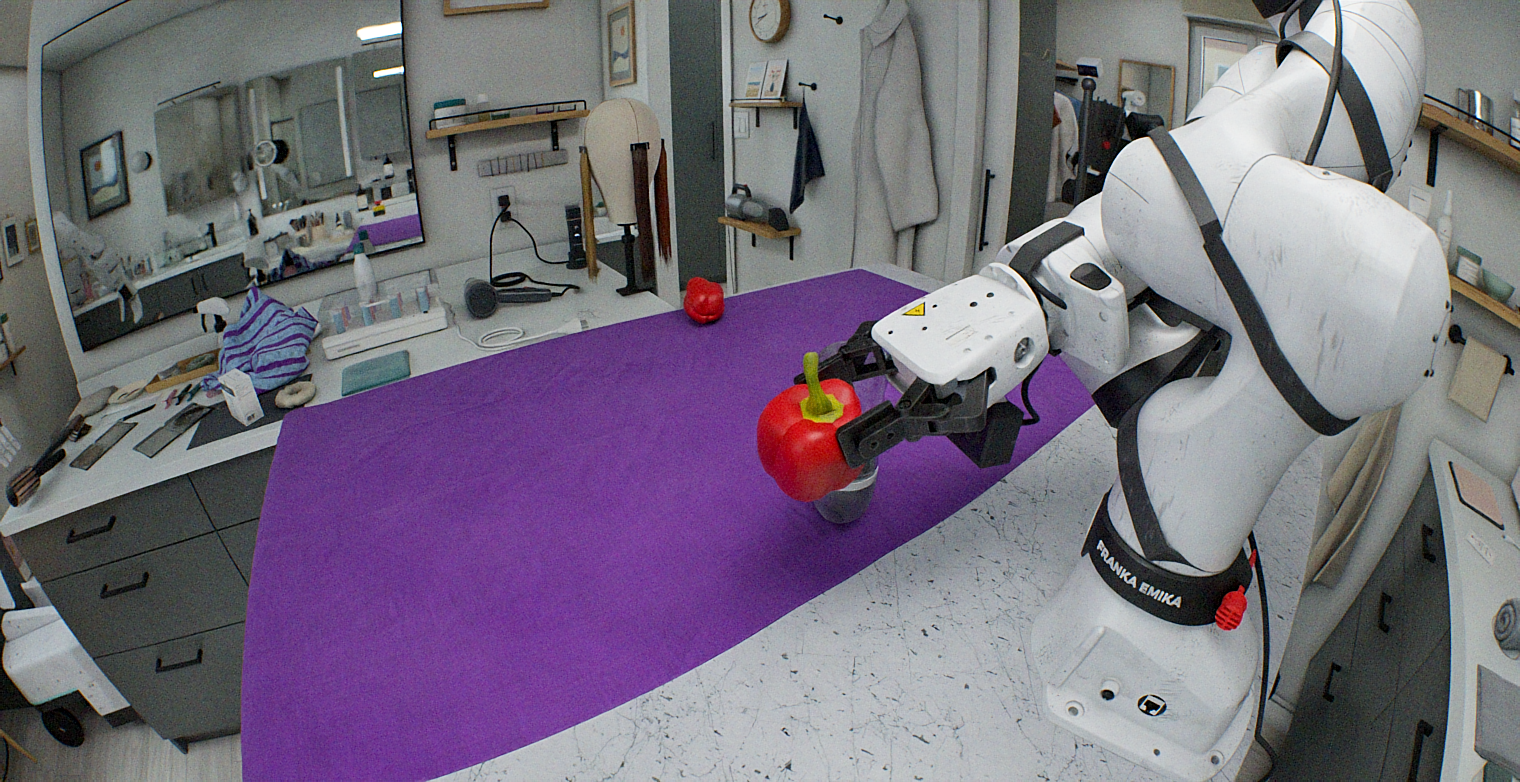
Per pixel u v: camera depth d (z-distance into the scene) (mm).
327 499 551
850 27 1696
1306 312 169
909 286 1205
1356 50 156
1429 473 522
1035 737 316
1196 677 258
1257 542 442
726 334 970
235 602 815
